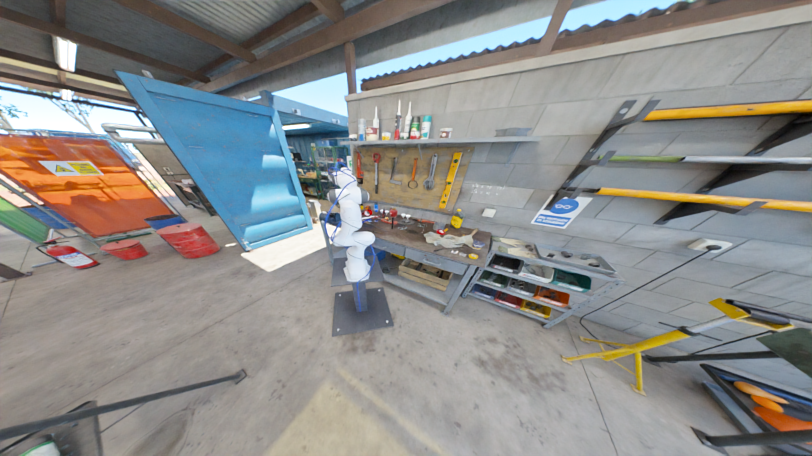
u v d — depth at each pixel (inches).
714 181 32.22
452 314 59.82
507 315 60.13
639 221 40.14
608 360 43.73
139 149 135.29
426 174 58.91
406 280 66.56
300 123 131.48
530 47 38.34
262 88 81.66
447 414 36.07
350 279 41.22
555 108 37.11
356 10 47.52
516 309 58.04
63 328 50.89
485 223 58.74
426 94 47.11
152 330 51.15
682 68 28.12
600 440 33.30
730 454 32.15
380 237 52.85
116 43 70.66
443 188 58.64
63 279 70.10
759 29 23.90
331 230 126.27
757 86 26.06
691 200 31.58
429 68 48.86
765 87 25.83
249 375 41.41
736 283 37.99
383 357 46.10
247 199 85.62
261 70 67.98
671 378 43.54
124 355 44.65
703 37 25.89
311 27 55.29
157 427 33.12
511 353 48.10
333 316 57.15
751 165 28.23
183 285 68.99
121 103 154.41
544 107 37.80
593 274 40.63
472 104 43.52
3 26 64.67
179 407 35.82
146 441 31.47
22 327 50.79
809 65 23.74
